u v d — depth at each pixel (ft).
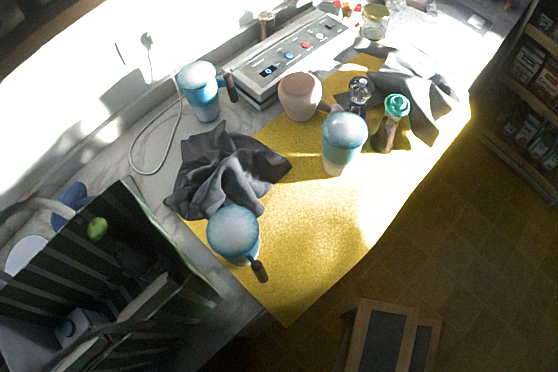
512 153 5.589
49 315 1.560
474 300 4.754
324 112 2.700
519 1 3.606
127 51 2.159
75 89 2.023
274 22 2.912
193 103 2.397
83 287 1.713
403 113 2.099
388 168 2.467
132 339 1.171
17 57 0.846
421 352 3.700
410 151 2.543
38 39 0.878
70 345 0.794
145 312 1.454
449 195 5.627
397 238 5.268
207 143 2.543
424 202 5.563
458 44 3.215
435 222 5.394
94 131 2.385
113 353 1.111
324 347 4.486
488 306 4.692
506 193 5.652
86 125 2.310
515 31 5.248
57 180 2.291
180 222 2.266
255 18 3.000
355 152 2.084
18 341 1.222
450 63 3.058
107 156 2.506
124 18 1.973
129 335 1.125
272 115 2.694
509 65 4.950
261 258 2.152
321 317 4.696
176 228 2.245
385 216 2.375
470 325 4.565
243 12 2.832
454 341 4.460
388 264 5.071
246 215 1.781
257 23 2.981
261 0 2.884
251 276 2.094
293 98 2.367
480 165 5.925
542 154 5.177
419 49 3.129
